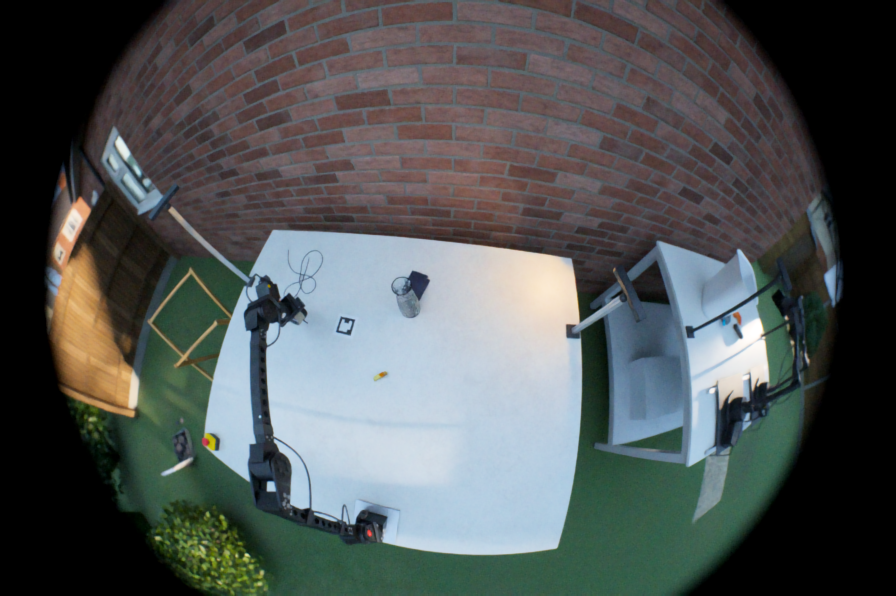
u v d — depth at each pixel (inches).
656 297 63.36
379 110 26.91
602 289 63.91
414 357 32.35
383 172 37.43
